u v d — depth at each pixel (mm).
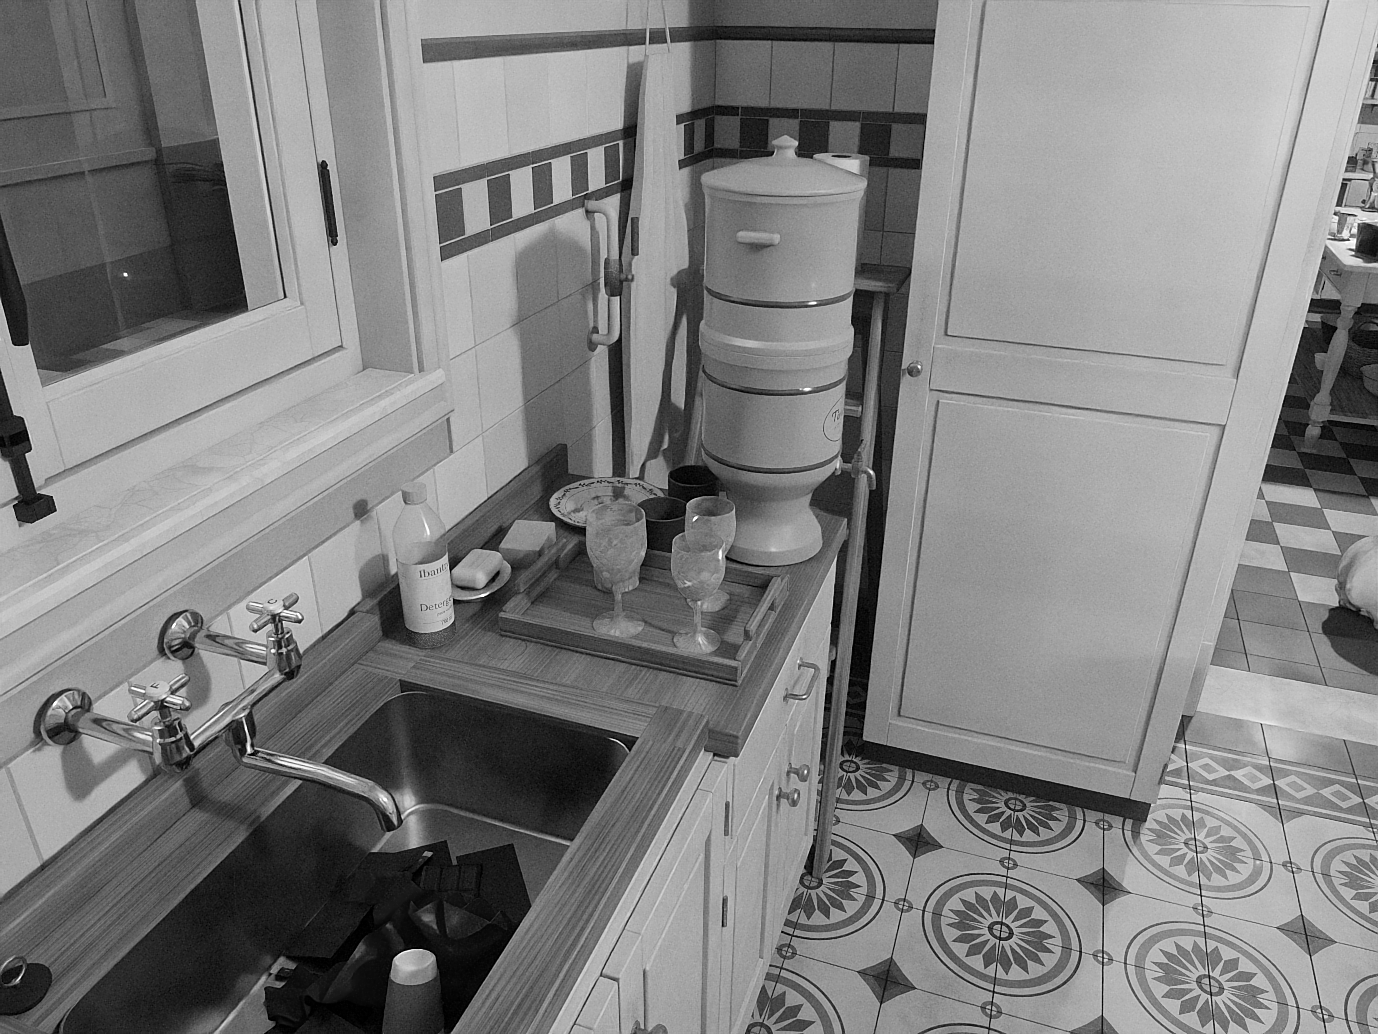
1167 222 1798
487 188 1614
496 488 1796
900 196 2473
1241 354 1850
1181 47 1682
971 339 2008
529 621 1452
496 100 1593
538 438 1918
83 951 953
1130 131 1759
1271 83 1659
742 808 1418
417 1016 1027
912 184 2452
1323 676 2912
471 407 1672
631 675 1396
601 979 1012
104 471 1121
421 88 1381
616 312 2022
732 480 1601
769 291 1446
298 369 1405
